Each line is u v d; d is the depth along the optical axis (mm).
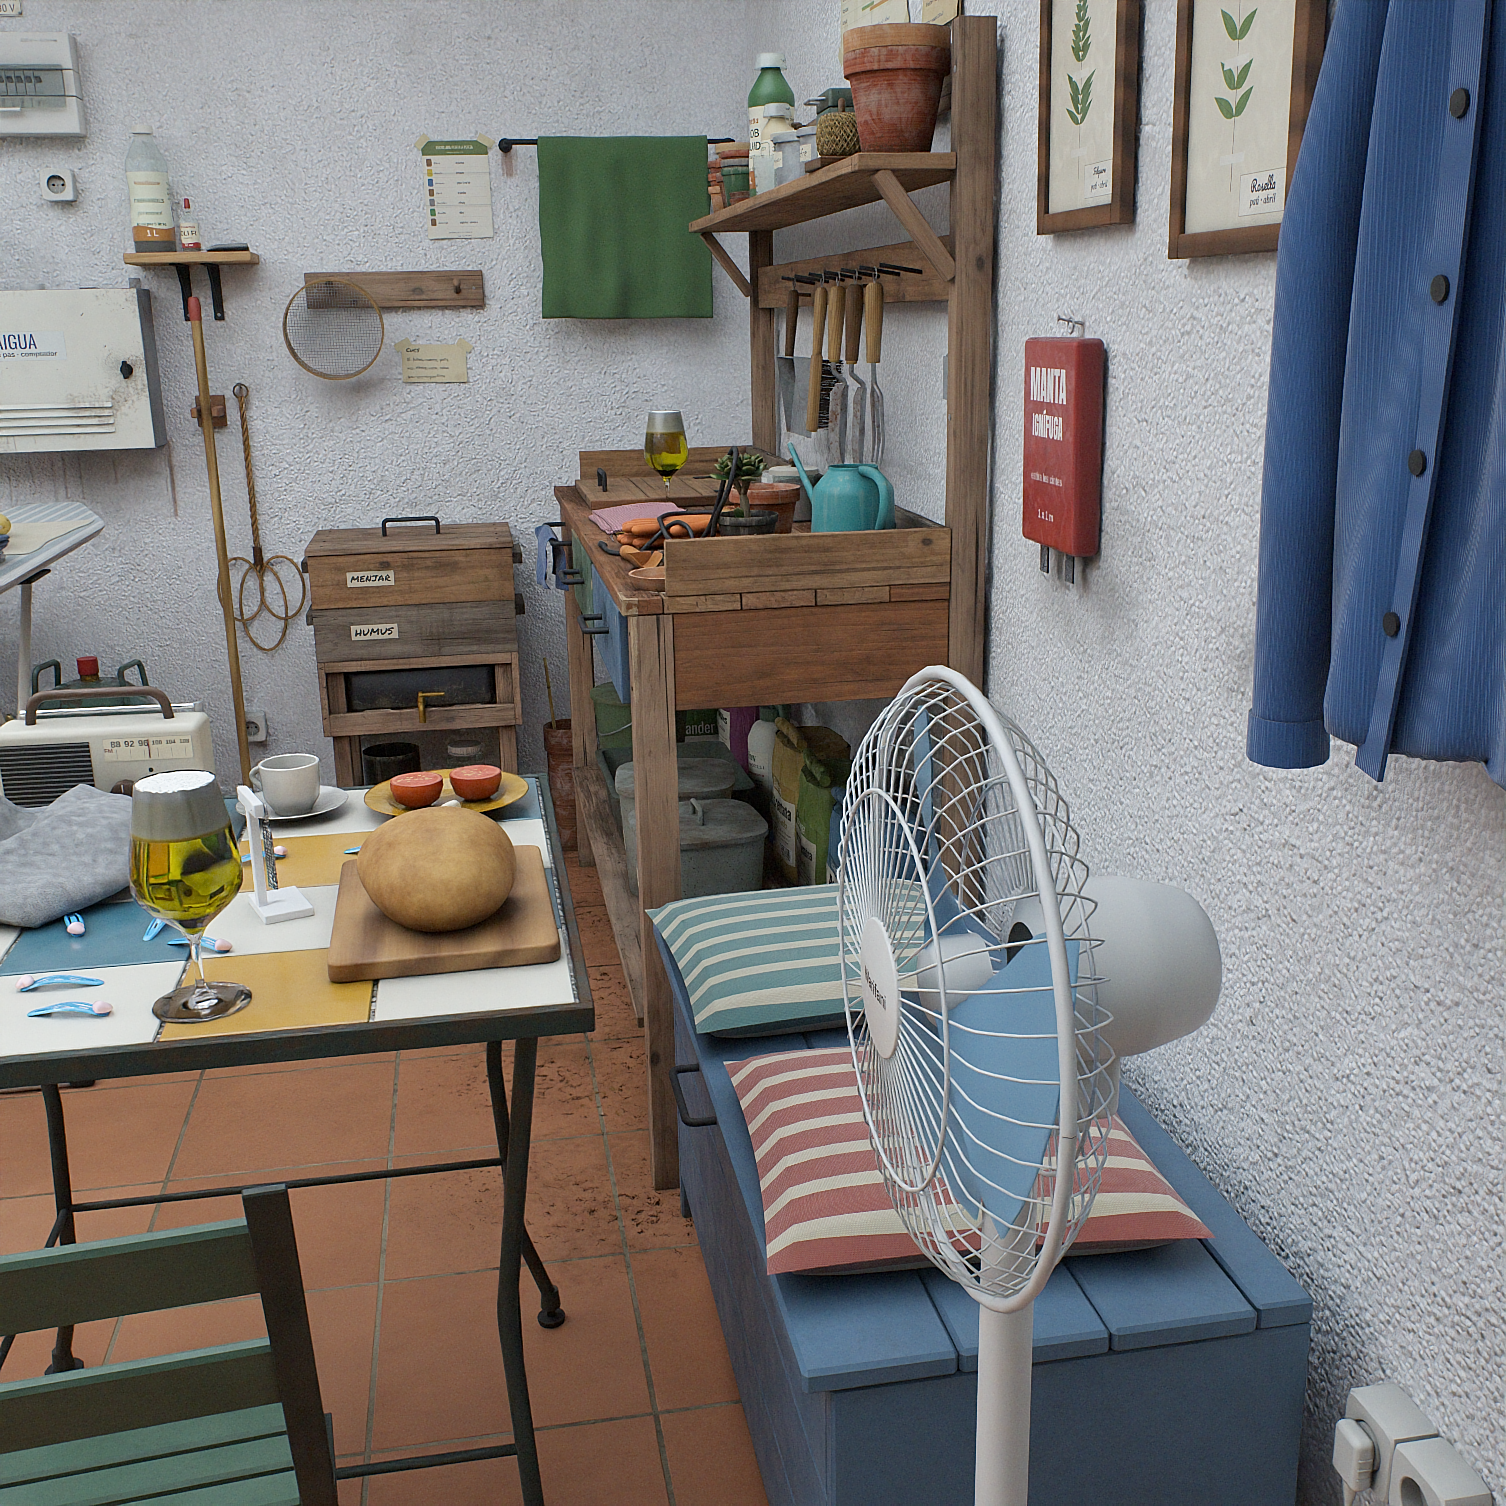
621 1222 2210
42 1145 2450
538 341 3671
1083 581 1818
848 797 956
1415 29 929
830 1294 1295
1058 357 1744
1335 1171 1350
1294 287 1051
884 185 1967
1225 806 1506
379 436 3664
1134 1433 1279
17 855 1434
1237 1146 1529
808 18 2959
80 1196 2304
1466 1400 1183
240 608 3695
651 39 3540
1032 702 2013
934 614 2130
